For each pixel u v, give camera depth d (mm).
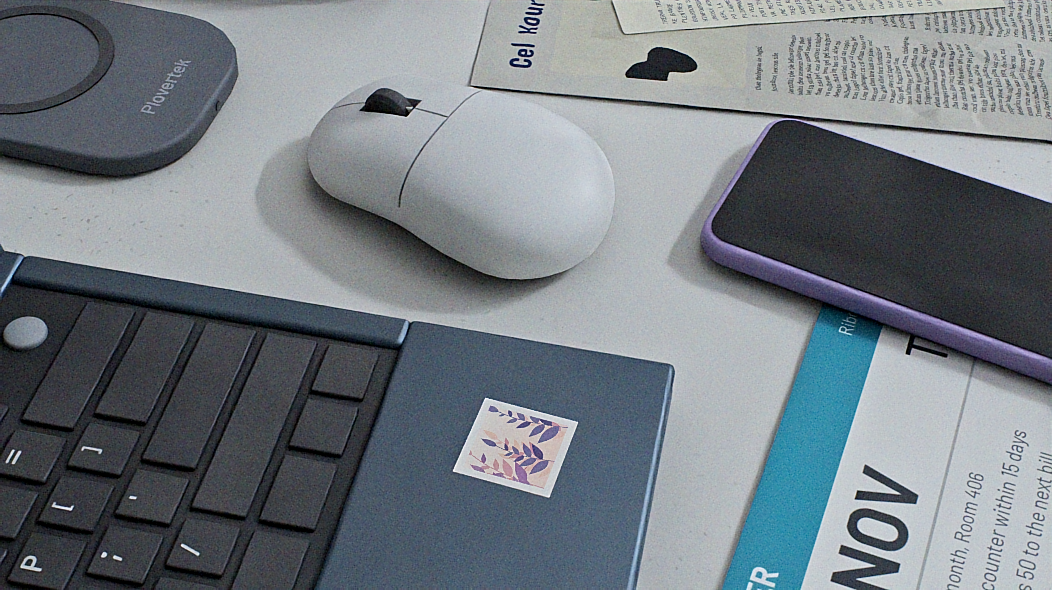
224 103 556
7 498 416
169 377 448
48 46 563
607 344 482
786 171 521
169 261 503
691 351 480
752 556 425
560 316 489
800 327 489
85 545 407
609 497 420
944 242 499
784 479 444
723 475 447
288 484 421
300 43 585
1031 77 578
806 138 534
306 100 562
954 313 477
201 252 506
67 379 446
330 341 460
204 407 440
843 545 428
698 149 548
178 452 428
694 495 442
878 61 582
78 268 476
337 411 440
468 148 489
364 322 463
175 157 533
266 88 566
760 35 592
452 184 483
